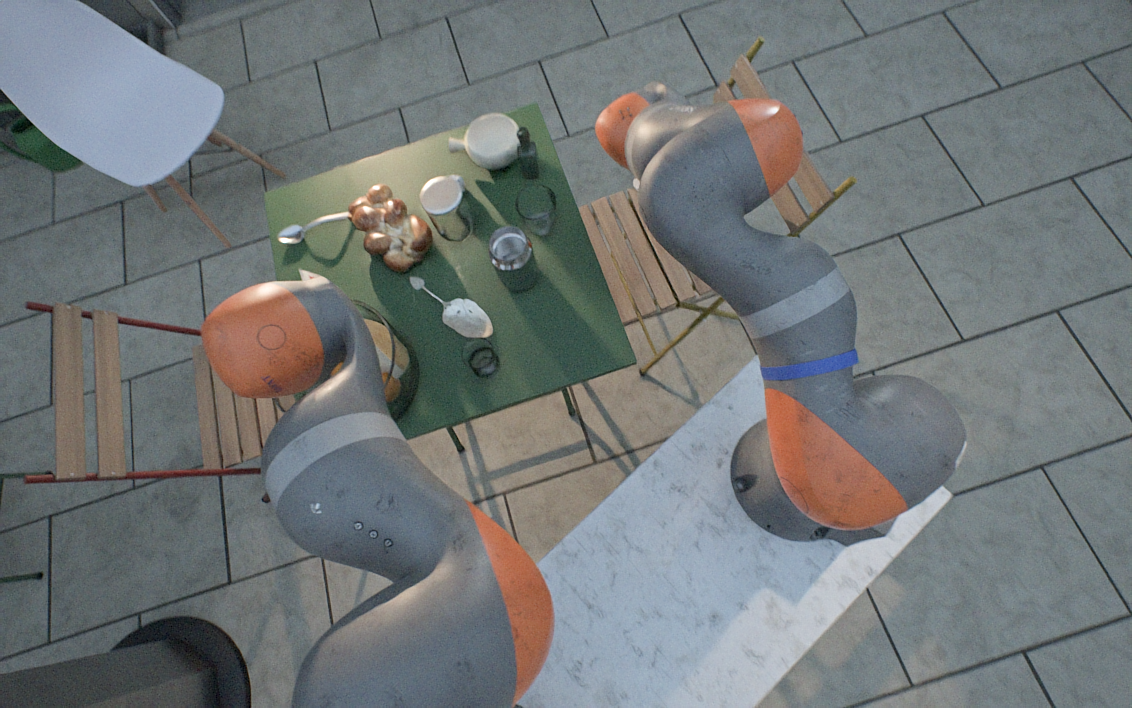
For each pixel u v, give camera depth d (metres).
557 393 1.855
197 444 1.941
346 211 1.317
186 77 1.876
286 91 2.427
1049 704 1.441
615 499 1.115
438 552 0.484
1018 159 1.936
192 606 1.766
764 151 0.676
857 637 1.535
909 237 1.890
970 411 1.690
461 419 1.123
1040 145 1.944
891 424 0.678
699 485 1.105
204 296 2.136
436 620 0.425
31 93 1.739
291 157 2.305
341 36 2.497
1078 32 2.072
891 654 1.513
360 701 0.383
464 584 0.456
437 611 0.431
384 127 2.302
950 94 2.050
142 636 1.713
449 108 2.294
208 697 1.594
